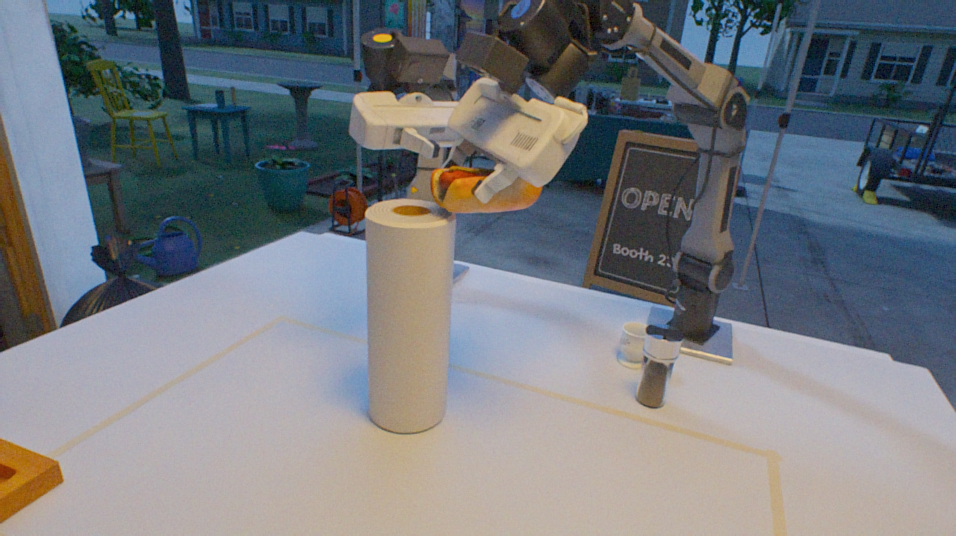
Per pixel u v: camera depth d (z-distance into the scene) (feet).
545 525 1.923
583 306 3.581
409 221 1.979
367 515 1.909
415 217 2.028
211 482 1.996
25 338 6.127
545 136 1.778
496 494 2.039
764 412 2.636
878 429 2.574
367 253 2.093
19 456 1.923
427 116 2.329
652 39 2.156
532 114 1.887
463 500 2.001
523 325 3.280
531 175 1.801
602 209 9.262
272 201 13.572
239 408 2.390
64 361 2.619
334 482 2.037
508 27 1.844
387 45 2.344
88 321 2.973
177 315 3.100
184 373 2.596
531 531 1.895
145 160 17.575
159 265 9.750
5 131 5.257
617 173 9.096
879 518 2.062
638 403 2.631
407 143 2.218
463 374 2.755
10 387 2.413
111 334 2.868
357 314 3.262
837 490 2.183
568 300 3.650
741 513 2.037
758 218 10.645
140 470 2.025
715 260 2.978
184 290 3.392
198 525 1.822
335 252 4.147
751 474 2.233
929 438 2.538
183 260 9.913
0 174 5.542
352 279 3.717
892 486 2.226
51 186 5.810
